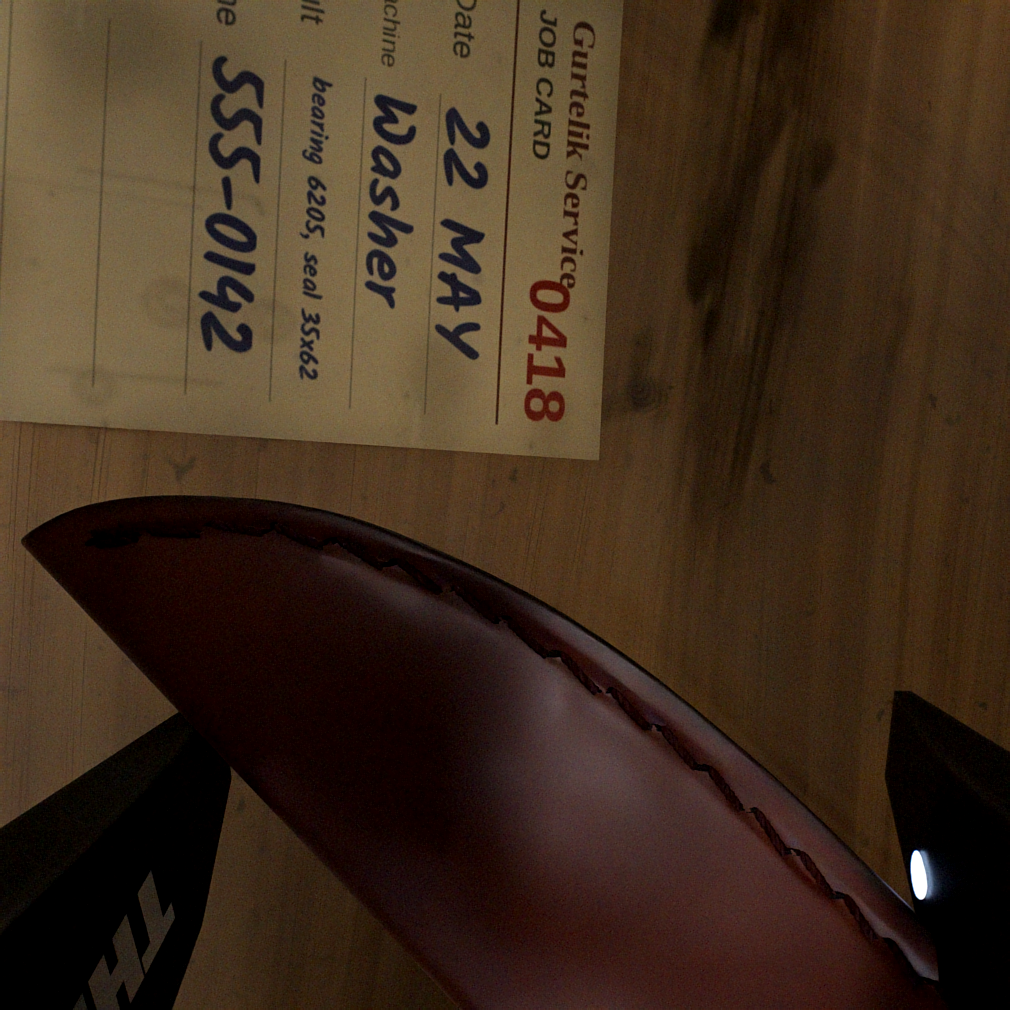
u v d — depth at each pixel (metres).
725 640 0.314
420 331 0.268
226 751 0.110
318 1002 0.263
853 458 0.333
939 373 0.348
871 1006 0.110
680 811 0.110
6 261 0.226
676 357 0.303
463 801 0.109
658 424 0.301
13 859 0.094
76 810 0.101
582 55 0.285
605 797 0.110
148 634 0.110
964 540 0.356
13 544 0.229
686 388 0.305
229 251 0.246
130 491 0.240
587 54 0.285
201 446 0.246
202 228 0.243
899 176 0.337
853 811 0.339
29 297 0.228
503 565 0.281
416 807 0.109
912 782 0.116
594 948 0.109
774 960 0.110
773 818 0.111
